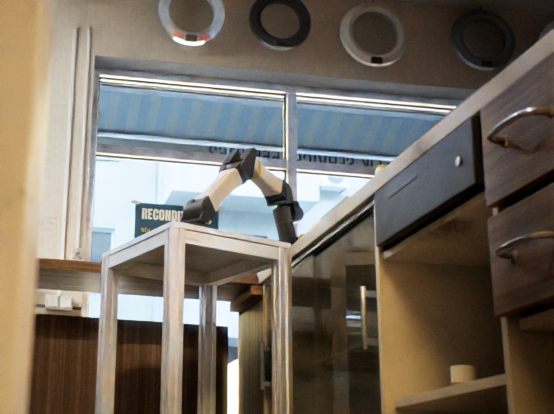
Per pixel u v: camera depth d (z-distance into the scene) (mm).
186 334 3211
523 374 1525
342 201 2429
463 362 2047
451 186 1739
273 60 5706
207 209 2718
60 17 5600
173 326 2375
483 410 1957
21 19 577
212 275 2876
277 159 5710
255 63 5685
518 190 1516
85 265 2956
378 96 5913
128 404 3120
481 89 1670
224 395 3170
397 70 5796
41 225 5236
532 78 1496
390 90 5880
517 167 1517
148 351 3177
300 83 5830
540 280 1428
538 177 1457
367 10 5754
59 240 5226
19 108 560
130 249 2642
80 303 5145
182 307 2400
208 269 2869
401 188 1955
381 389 2020
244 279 3011
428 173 1838
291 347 2528
